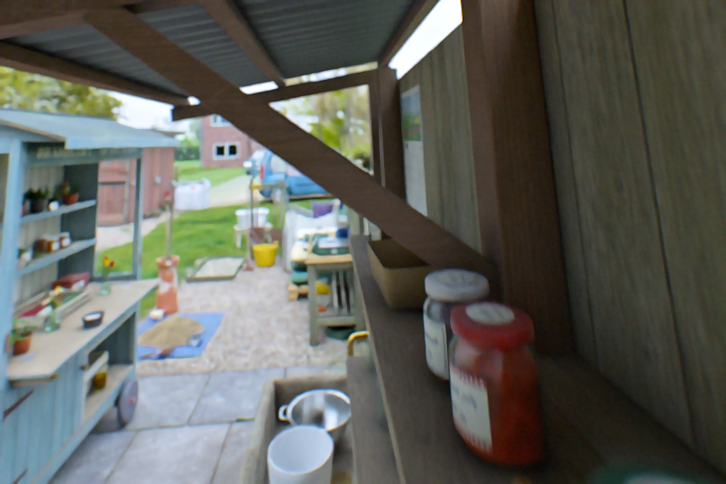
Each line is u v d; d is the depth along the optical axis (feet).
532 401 1.046
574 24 1.514
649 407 1.223
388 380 1.427
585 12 1.447
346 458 4.885
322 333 13.332
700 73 1.013
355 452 2.439
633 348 1.276
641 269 1.229
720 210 0.976
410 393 1.349
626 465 0.626
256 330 13.807
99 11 1.774
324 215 21.484
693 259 1.053
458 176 2.939
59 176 10.604
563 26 1.584
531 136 1.702
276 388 5.677
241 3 3.054
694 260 1.050
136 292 9.581
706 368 1.031
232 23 3.042
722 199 0.970
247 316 15.012
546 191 1.669
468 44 1.928
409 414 1.247
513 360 1.062
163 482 7.712
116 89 4.380
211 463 8.106
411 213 1.691
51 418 7.181
